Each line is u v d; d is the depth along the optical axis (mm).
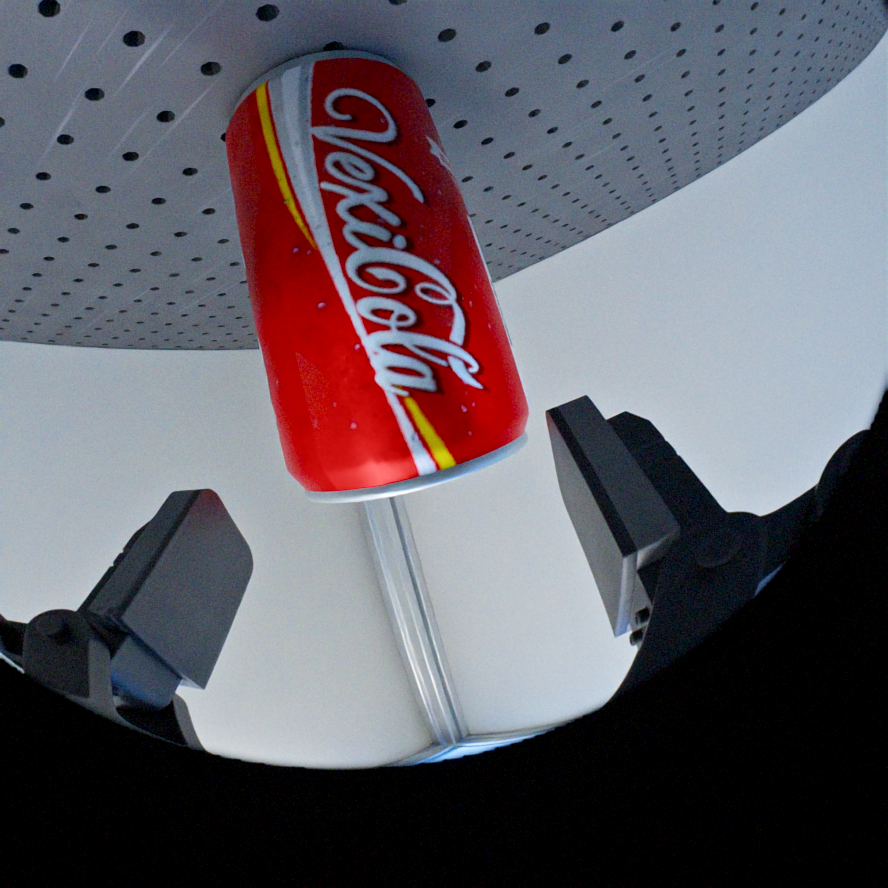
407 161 125
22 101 123
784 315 291
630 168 298
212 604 57
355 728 279
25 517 257
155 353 432
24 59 110
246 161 136
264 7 128
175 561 56
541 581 373
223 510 75
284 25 129
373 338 103
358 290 108
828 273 262
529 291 474
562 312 446
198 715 208
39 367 338
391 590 447
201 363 465
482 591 411
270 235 123
